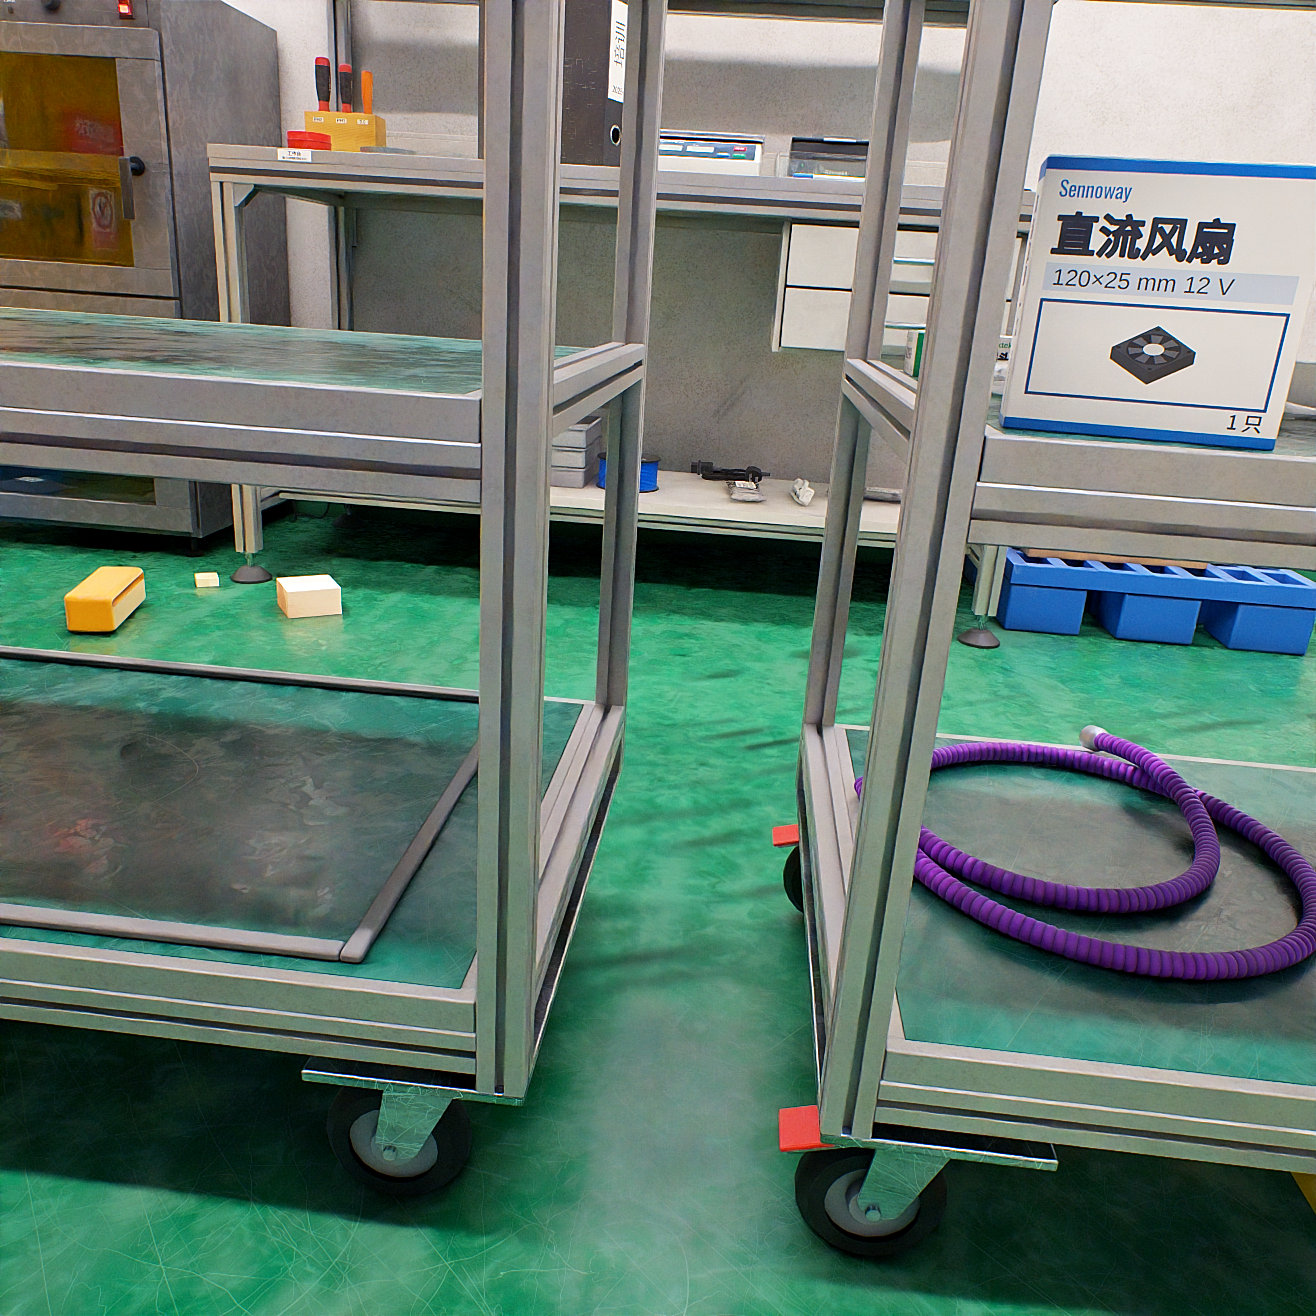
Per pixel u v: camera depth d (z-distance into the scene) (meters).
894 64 0.863
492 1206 0.733
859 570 2.544
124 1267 0.671
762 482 2.452
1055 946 0.705
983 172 0.461
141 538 2.406
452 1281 0.676
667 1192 0.754
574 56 1.868
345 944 0.674
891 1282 0.696
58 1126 0.776
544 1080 0.852
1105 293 0.506
